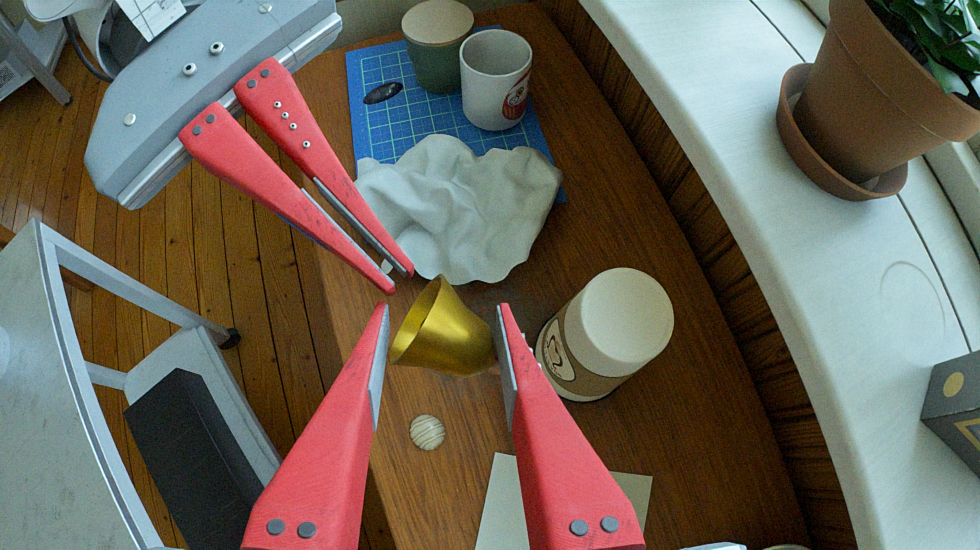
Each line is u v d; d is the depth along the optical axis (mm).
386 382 422
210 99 176
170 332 1194
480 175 443
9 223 1356
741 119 245
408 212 429
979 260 227
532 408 134
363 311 447
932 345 191
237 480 764
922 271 208
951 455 166
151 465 761
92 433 407
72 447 390
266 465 864
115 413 1097
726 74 259
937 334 193
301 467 107
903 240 216
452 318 170
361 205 179
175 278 1255
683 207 490
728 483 379
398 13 632
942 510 155
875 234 217
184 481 753
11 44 1154
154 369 935
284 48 189
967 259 211
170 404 809
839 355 192
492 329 439
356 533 109
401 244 431
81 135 1503
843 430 181
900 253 213
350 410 129
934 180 234
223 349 1149
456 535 370
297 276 1254
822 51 191
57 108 1585
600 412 409
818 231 218
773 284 214
